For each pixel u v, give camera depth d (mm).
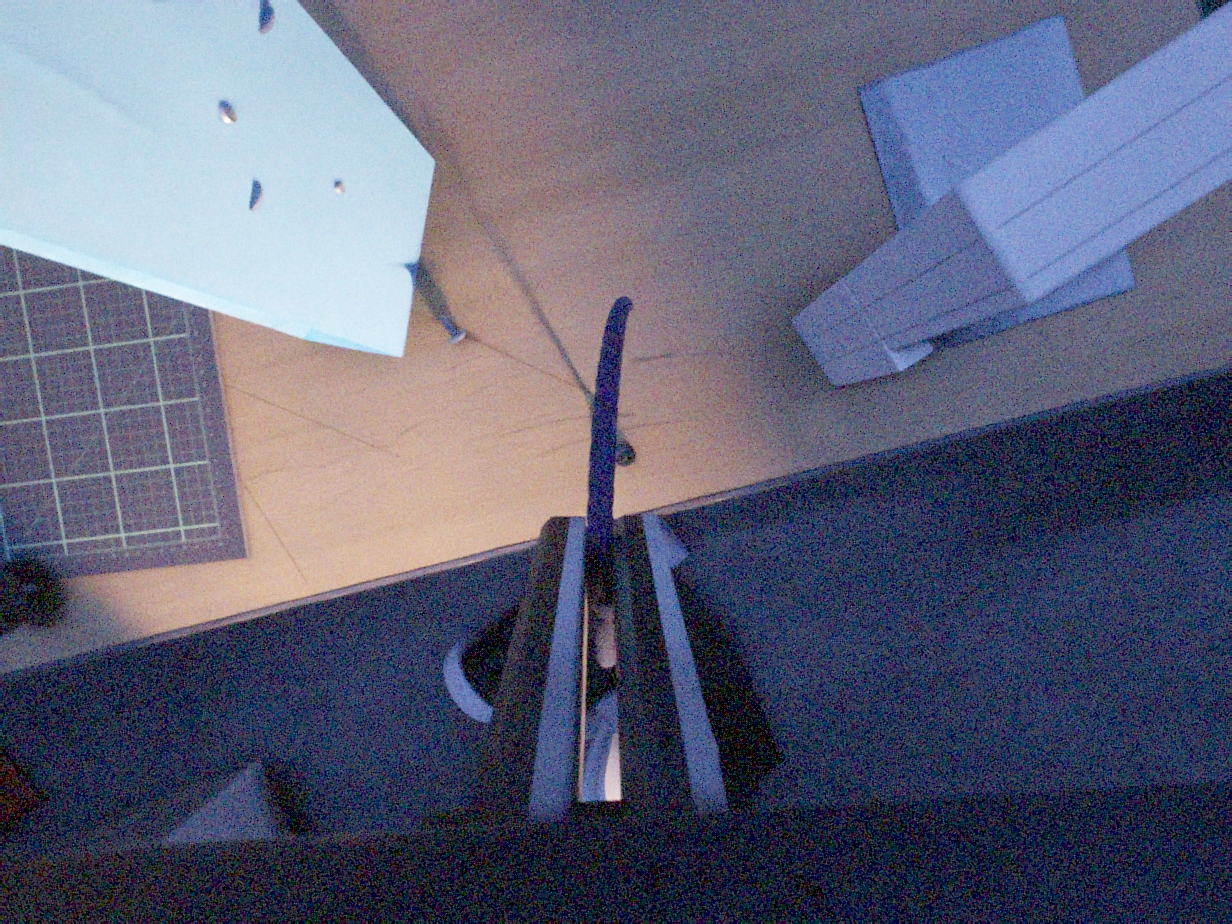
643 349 329
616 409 87
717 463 330
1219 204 309
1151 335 314
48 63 140
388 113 277
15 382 345
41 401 345
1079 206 142
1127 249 312
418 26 324
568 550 77
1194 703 1059
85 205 155
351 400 339
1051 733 1076
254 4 193
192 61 176
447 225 330
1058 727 1074
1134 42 306
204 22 177
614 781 497
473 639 1042
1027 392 319
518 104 324
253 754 1159
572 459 335
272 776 1159
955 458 1054
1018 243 144
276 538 347
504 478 337
